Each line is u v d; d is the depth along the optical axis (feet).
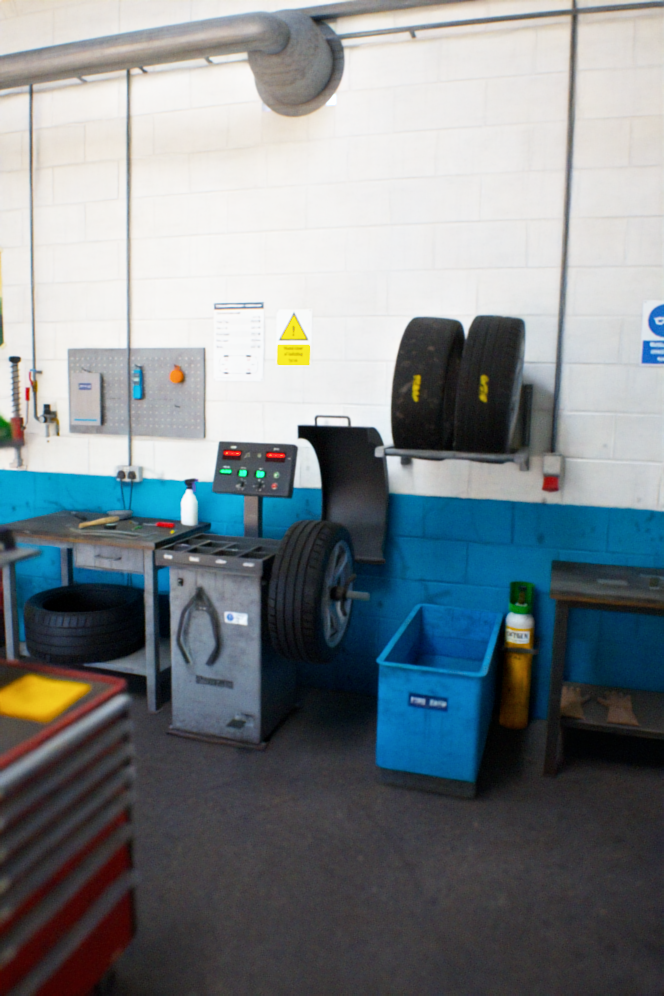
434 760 9.510
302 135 12.000
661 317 10.717
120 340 13.535
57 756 4.980
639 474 11.112
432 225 11.572
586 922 7.255
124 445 13.784
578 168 10.804
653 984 6.415
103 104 13.018
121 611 12.558
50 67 11.502
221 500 13.314
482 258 11.399
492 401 9.522
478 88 11.073
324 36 11.458
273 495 11.621
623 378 11.005
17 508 14.744
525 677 11.569
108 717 5.564
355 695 12.933
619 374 11.015
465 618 12.046
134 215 13.111
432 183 11.474
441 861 8.264
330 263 12.142
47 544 12.218
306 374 12.517
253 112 12.198
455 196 11.395
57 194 13.542
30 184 13.445
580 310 11.065
